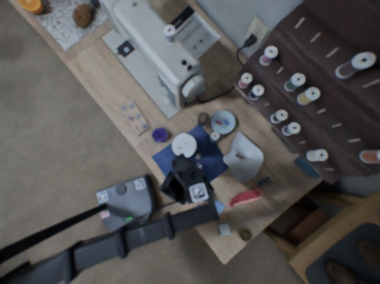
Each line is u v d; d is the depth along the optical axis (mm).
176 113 909
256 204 847
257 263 1515
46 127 1699
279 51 607
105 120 1691
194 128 896
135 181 1458
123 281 1529
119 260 1547
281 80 634
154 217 1577
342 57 548
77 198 1616
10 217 1616
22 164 1665
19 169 1660
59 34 973
